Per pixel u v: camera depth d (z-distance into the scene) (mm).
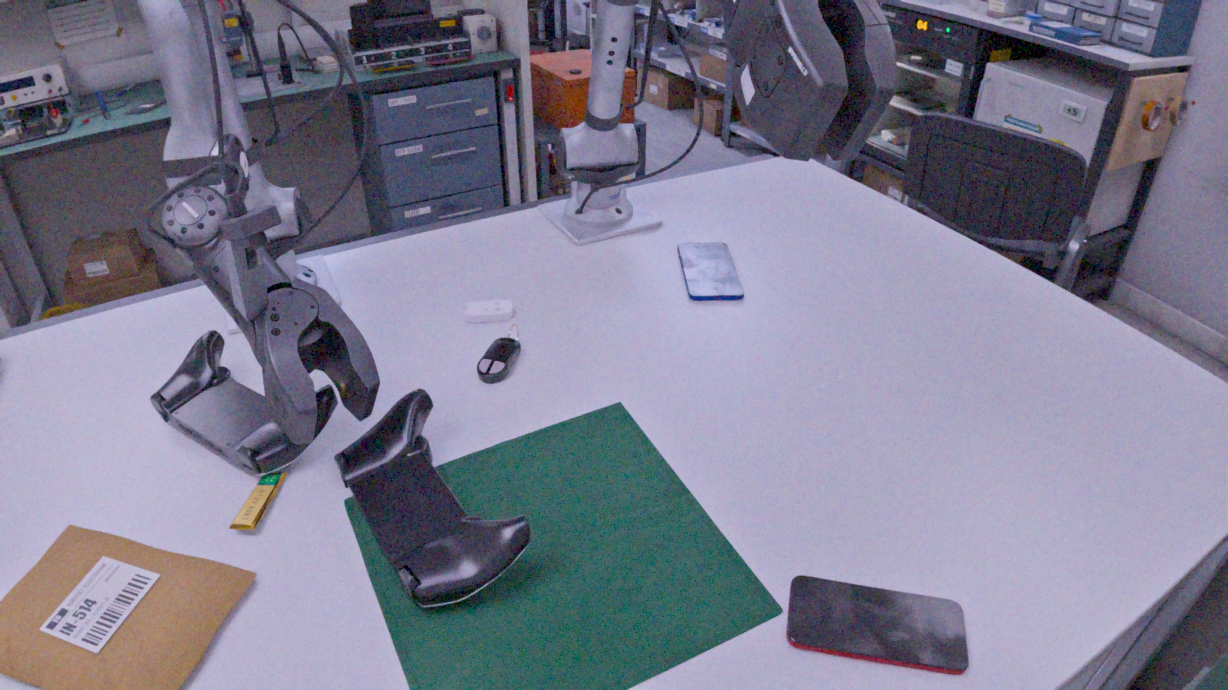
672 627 548
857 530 626
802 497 659
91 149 2374
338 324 646
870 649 519
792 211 1166
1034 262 2663
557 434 730
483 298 946
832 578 584
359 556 604
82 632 500
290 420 617
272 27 2476
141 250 2473
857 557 601
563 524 634
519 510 647
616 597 571
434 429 737
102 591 532
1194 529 608
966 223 1993
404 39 2330
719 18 3913
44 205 2379
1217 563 797
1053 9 2272
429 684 508
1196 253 2319
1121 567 579
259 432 681
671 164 987
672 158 3815
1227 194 2166
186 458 698
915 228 1120
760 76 435
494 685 508
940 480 673
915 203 2106
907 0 2613
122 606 522
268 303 644
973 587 571
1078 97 2133
